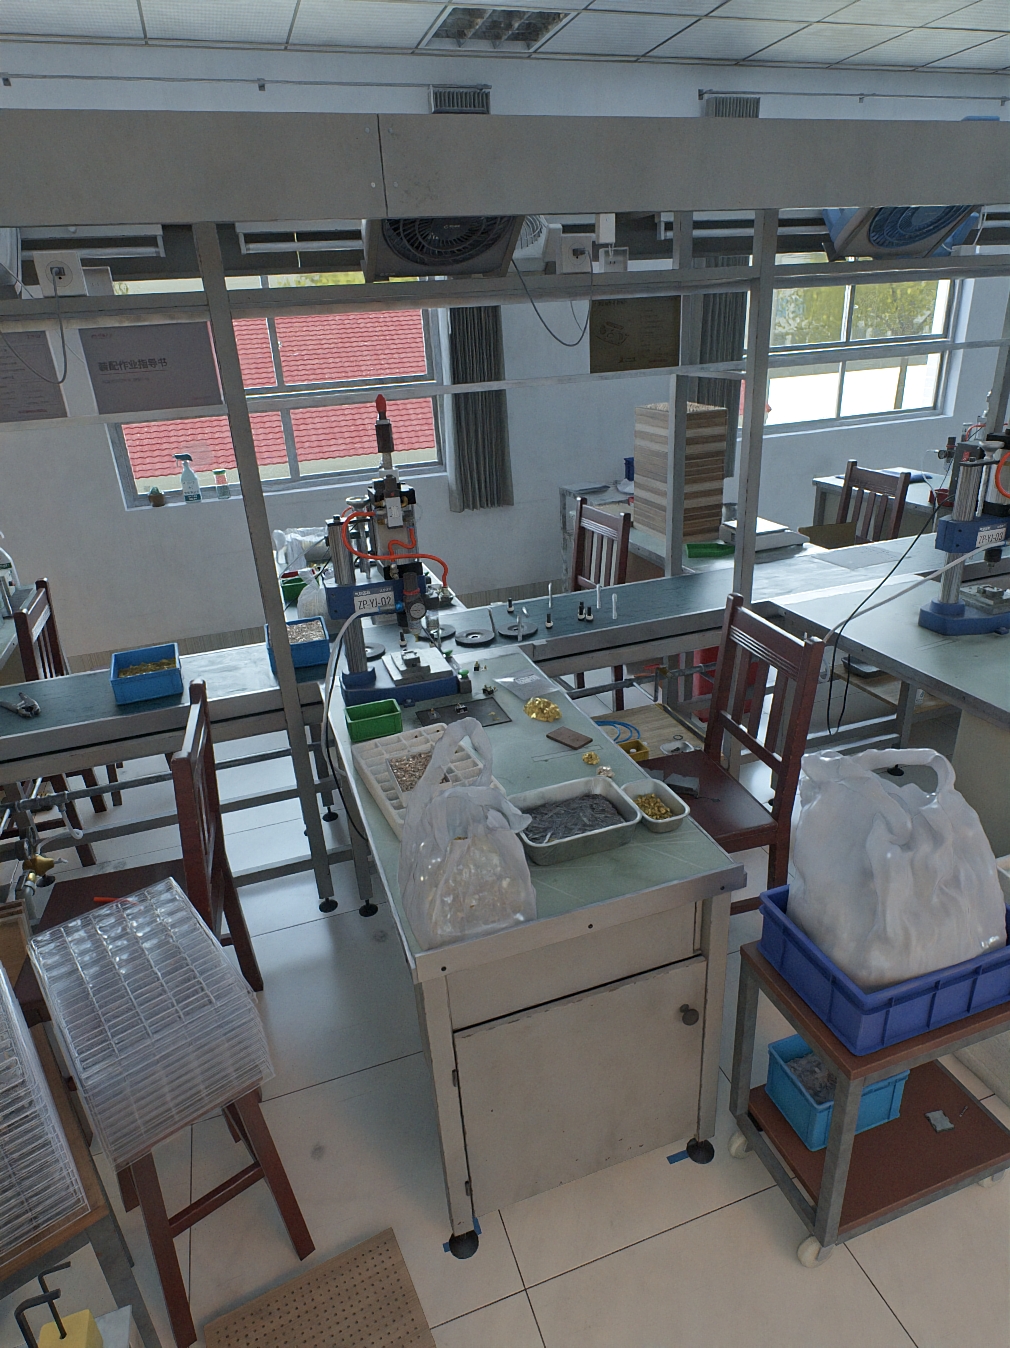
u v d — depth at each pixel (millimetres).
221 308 1831
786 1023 2032
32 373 1958
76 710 2195
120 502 4234
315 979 2261
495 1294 1505
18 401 1970
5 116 1217
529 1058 1430
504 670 2282
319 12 3335
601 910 1327
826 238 3284
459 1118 1428
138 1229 1652
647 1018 1494
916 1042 1308
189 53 3653
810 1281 1495
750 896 2476
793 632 2635
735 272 2197
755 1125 1667
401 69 3938
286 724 2259
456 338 4403
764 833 2072
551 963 1390
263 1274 1559
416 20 3495
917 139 1701
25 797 2633
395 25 3531
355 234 2728
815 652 1887
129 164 1286
